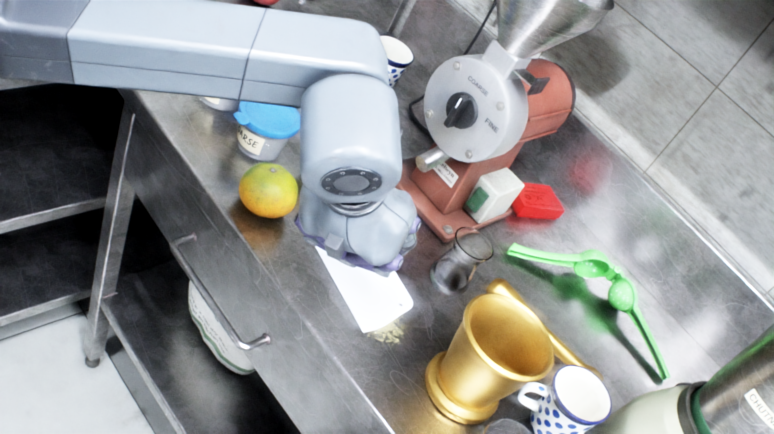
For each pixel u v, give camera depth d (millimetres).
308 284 841
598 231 1213
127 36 450
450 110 906
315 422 871
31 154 1239
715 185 1065
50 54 453
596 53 1153
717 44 1002
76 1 447
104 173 1288
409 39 1404
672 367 1046
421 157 939
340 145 467
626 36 1105
